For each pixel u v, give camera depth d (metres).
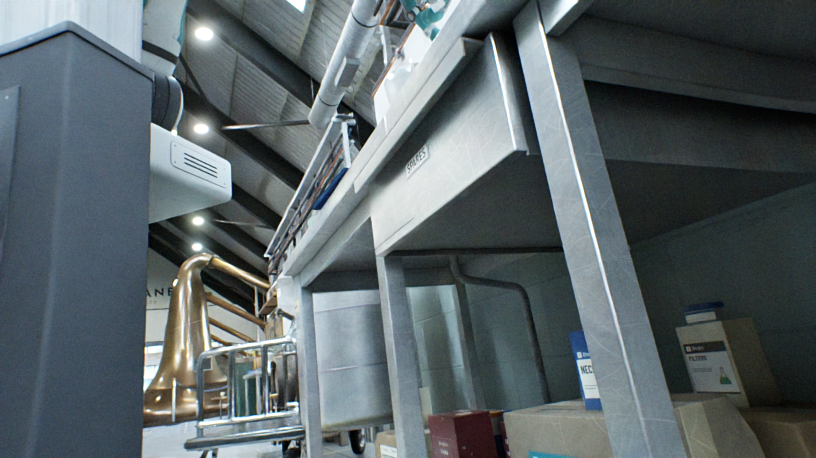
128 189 0.601
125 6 0.684
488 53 0.535
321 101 8.234
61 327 0.488
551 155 0.470
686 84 0.577
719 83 0.599
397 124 0.690
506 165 0.527
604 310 0.411
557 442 0.678
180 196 0.793
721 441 0.622
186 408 11.146
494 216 0.741
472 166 0.564
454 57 0.540
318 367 1.788
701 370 0.868
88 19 0.622
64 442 0.469
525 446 0.739
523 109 0.519
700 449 0.601
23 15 0.640
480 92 0.549
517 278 1.598
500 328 1.688
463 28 0.536
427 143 0.670
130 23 0.685
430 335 2.184
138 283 0.584
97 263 0.539
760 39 0.634
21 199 0.533
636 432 0.383
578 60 0.504
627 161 0.560
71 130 0.546
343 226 1.129
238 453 3.959
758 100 0.644
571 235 0.445
